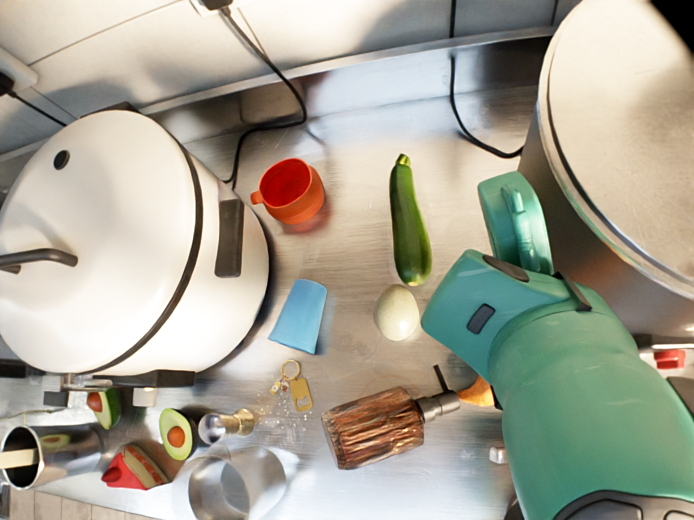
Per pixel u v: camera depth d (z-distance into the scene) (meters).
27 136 0.748
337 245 0.616
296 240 0.640
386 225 0.597
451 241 0.563
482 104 0.579
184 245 0.425
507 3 0.453
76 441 0.651
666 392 0.159
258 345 0.632
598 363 0.176
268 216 0.663
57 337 0.433
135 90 0.635
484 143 0.564
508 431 0.198
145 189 0.424
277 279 0.639
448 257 0.561
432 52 0.513
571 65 0.296
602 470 0.137
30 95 0.627
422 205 0.584
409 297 0.525
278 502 0.582
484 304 0.250
